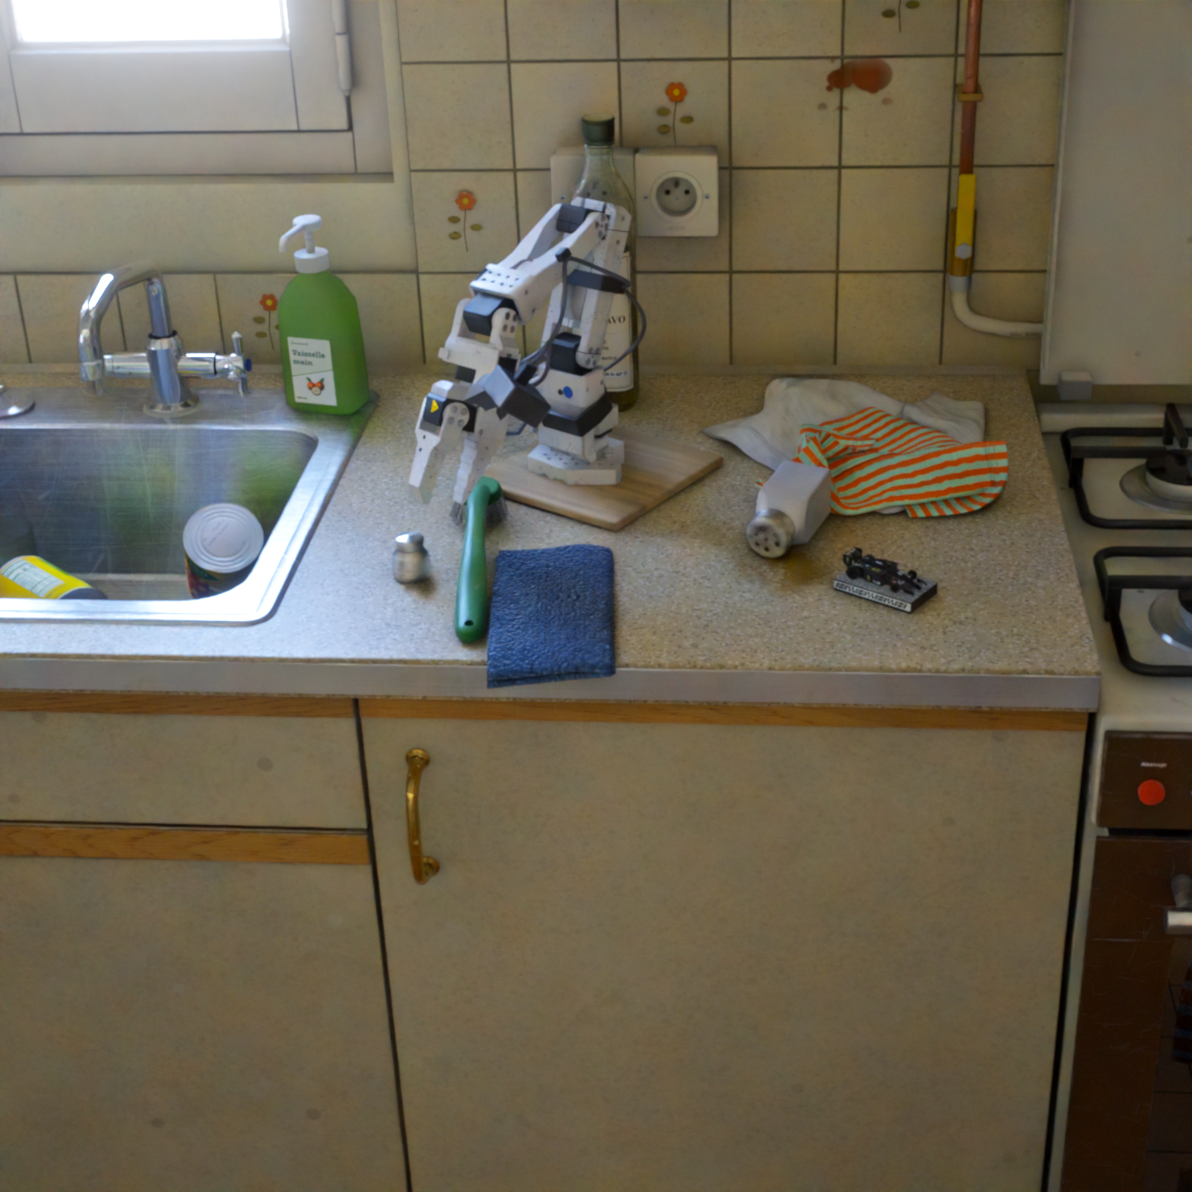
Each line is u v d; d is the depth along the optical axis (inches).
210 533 75.13
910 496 69.23
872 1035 68.71
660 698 61.46
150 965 70.25
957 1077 69.26
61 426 78.86
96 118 80.35
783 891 66.11
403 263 81.07
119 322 83.01
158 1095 73.24
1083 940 66.12
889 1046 68.88
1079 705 60.18
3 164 81.88
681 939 67.48
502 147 77.86
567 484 71.57
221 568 74.59
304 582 66.46
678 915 67.00
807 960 67.41
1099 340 76.91
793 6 74.22
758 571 65.94
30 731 65.85
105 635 63.74
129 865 68.18
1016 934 66.07
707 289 79.87
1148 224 74.70
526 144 77.71
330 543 68.94
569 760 64.39
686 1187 72.98
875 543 67.46
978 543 67.19
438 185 78.84
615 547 67.89
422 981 69.44
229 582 75.37
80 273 82.19
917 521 68.81
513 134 77.66
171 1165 74.92
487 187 78.69
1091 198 74.47
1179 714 60.39
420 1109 72.36
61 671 63.07
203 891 68.42
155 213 81.03
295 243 81.09
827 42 74.74
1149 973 64.38
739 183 77.67
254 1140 73.89
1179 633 64.39
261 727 64.90
